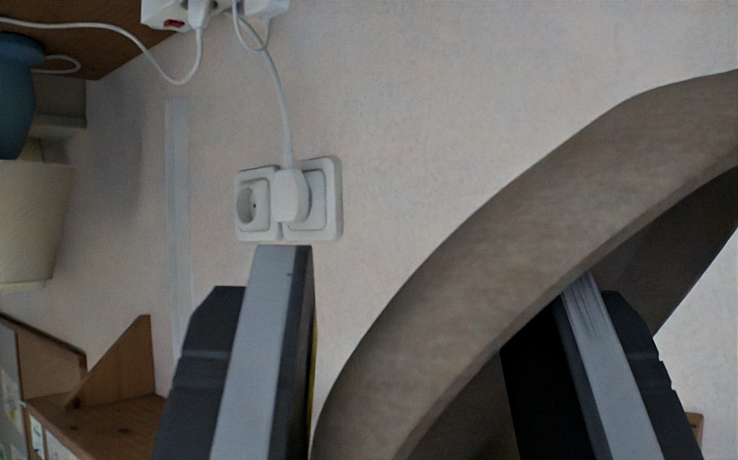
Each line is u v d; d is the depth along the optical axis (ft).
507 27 1.289
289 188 1.663
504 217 0.184
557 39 1.204
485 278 0.170
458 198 1.405
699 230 0.276
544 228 0.171
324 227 1.708
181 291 2.285
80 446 1.901
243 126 2.032
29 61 2.308
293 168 1.687
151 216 2.571
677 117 0.191
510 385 0.246
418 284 0.190
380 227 1.588
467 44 1.368
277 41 1.885
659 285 0.309
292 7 1.827
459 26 1.382
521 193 0.190
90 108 3.122
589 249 0.166
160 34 2.369
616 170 0.178
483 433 0.340
